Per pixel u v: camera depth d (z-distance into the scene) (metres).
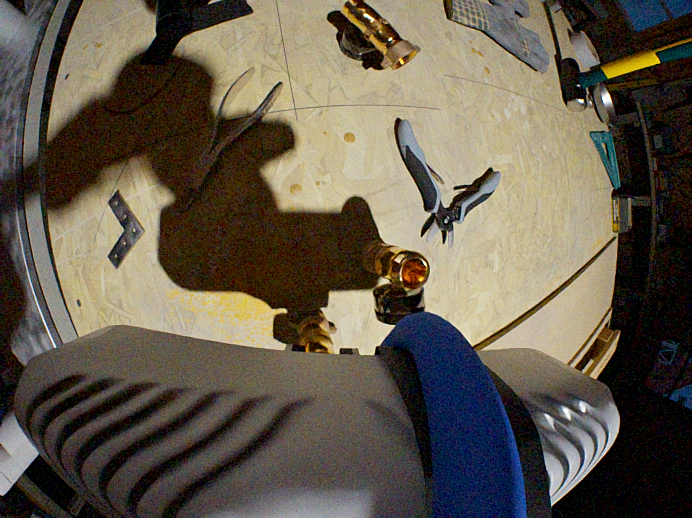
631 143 0.961
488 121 0.232
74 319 0.153
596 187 0.327
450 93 0.215
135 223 0.163
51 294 0.157
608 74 0.154
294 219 0.203
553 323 0.315
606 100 0.290
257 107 0.177
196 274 0.189
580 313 0.350
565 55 0.261
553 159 0.272
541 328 0.304
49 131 0.104
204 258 0.189
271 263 0.204
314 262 0.213
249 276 0.201
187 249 0.184
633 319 1.283
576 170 0.295
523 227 0.269
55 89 0.090
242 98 0.172
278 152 0.189
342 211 0.211
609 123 0.286
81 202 0.142
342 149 0.202
